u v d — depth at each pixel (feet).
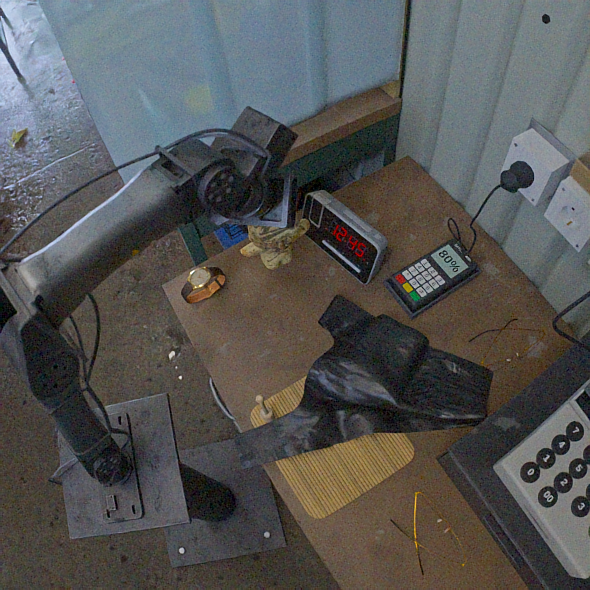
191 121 2.776
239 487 4.608
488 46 2.074
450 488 2.262
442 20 2.246
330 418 2.444
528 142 2.076
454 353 2.608
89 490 2.356
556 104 1.947
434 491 2.263
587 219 1.915
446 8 2.169
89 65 3.566
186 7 3.872
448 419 2.303
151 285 5.851
